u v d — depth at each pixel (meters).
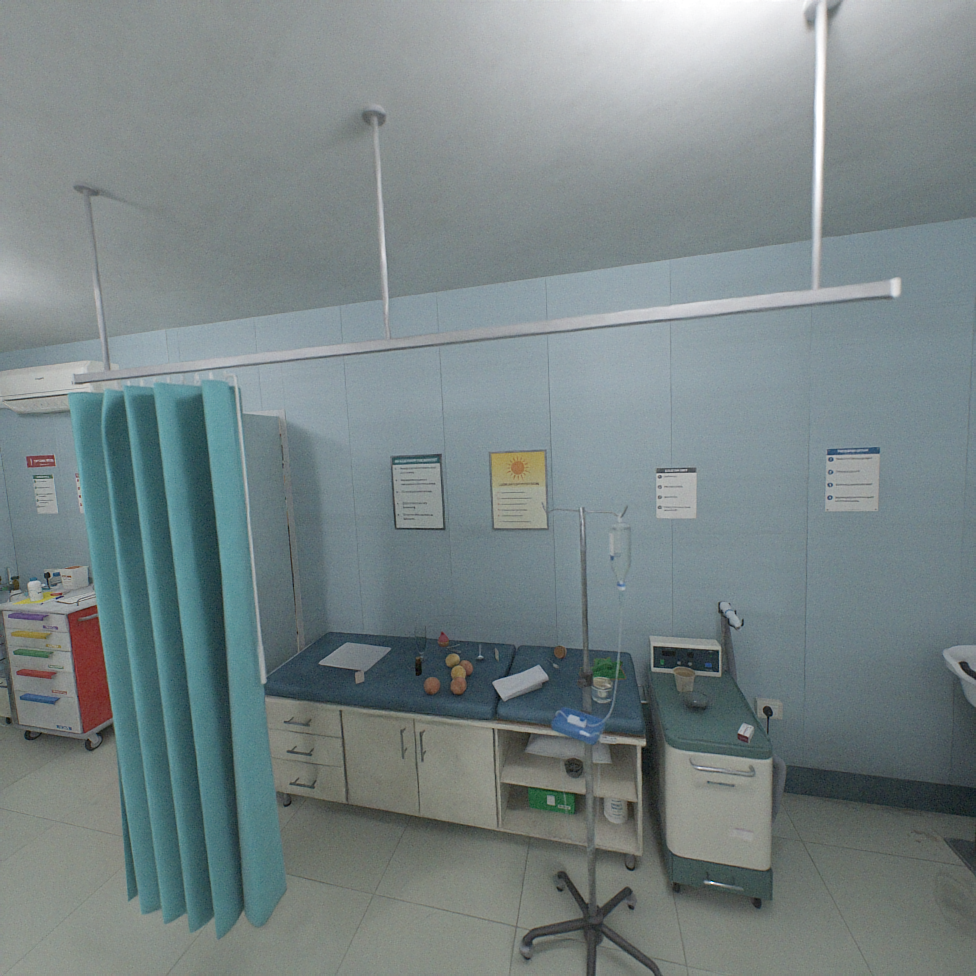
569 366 2.250
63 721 2.704
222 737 1.376
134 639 1.342
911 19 0.913
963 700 1.973
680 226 1.766
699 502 2.162
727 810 1.589
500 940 1.593
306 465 2.684
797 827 1.992
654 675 2.055
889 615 2.012
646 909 1.675
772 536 2.097
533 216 1.636
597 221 1.695
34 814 2.266
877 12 0.894
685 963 1.498
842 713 2.098
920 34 0.949
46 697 2.700
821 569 2.061
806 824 2.006
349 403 2.573
